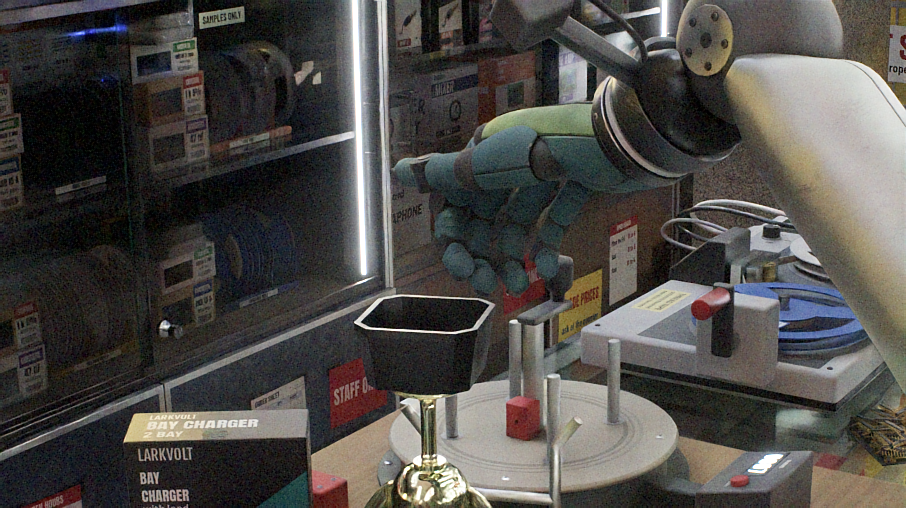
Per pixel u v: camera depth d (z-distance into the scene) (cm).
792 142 59.2
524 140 72.3
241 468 96.3
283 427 97.5
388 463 118.3
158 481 96.0
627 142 67.8
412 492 90.1
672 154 66.7
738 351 132.5
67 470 228.6
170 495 96.4
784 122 59.5
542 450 112.9
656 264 400.8
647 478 112.0
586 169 70.4
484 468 109.8
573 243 360.0
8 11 205.8
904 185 56.8
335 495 108.5
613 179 70.6
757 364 131.8
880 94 59.4
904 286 55.6
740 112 61.2
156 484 96.1
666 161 67.1
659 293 154.4
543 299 355.3
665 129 65.5
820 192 58.4
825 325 141.3
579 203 80.1
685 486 110.8
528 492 102.9
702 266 156.7
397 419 119.0
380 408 298.8
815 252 59.9
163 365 246.8
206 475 96.2
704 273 156.8
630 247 385.8
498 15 61.3
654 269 400.2
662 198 397.3
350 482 116.1
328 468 118.7
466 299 91.7
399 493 90.6
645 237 392.5
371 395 295.3
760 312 130.2
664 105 64.5
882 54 447.2
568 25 62.6
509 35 61.4
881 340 57.1
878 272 56.4
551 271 78.8
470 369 86.7
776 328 132.4
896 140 58.0
